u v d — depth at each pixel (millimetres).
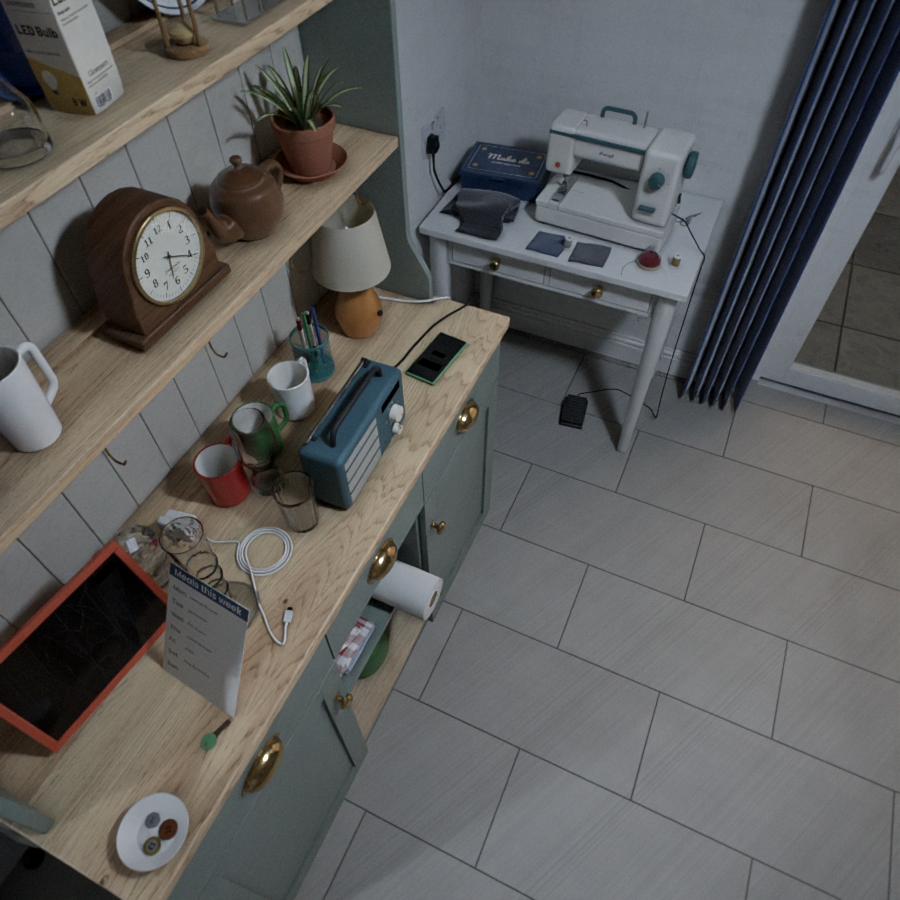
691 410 2551
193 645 1018
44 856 1689
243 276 1056
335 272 1354
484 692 1919
